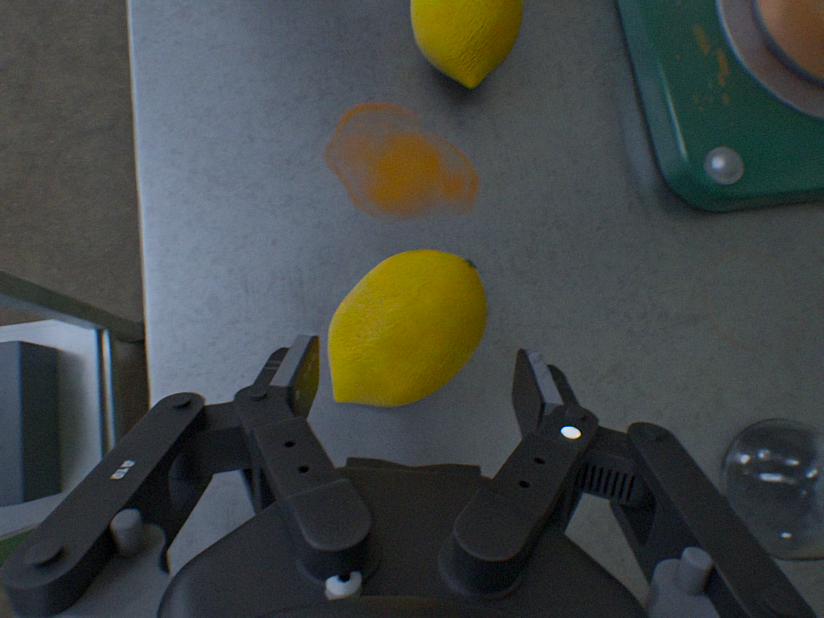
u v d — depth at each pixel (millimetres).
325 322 251
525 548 90
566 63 293
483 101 283
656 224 278
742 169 262
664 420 257
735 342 269
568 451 115
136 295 1127
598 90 291
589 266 270
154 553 99
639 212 278
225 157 263
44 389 829
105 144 1189
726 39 279
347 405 244
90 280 1125
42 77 1207
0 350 779
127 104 1213
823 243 285
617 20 302
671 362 263
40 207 1146
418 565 92
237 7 281
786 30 266
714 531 102
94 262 1133
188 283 249
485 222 269
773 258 280
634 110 291
